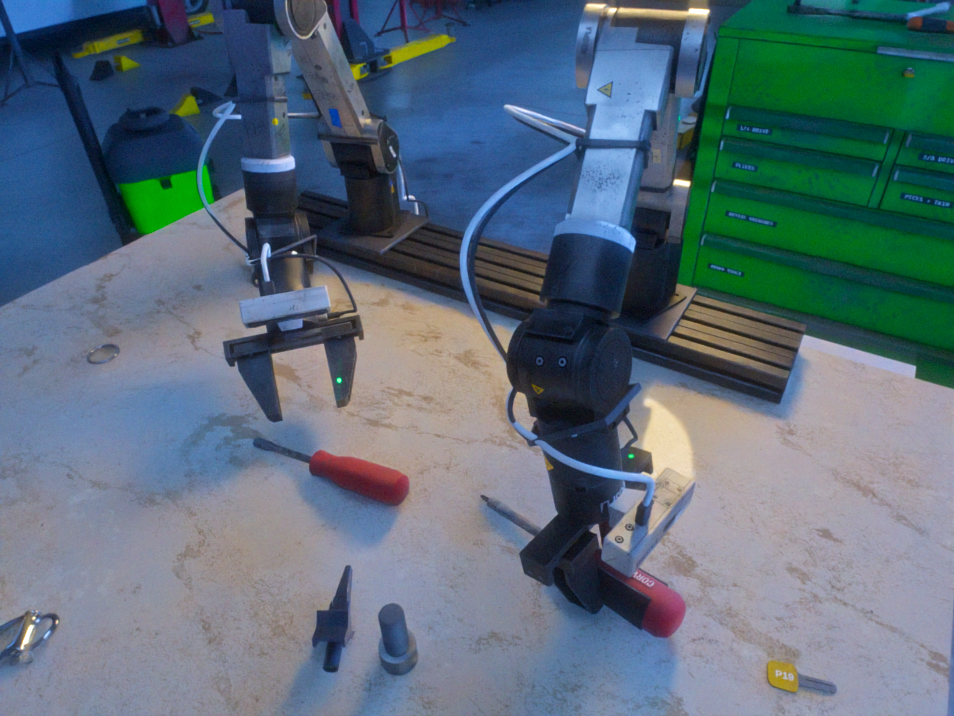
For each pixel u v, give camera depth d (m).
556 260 0.451
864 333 1.642
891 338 1.623
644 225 0.748
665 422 0.726
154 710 0.491
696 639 0.526
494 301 0.899
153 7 5.908
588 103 0.468
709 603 0.551
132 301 0.954
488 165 3.557
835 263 1.598
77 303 0.954
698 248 1.768
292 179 0.737
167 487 0.668
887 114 1.374
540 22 6.505
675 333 0.794
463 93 4.632
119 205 2.724
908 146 1.363
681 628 0.534
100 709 0.492
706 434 0.710
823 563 0.578
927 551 0.584
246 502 0.651
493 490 0.656
